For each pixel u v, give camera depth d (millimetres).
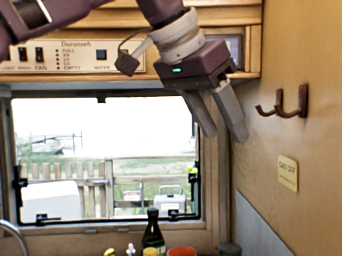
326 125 414
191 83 417
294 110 475
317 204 446
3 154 1061
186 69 402
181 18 371
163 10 371
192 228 1073
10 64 686
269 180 650
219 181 1078
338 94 385
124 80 683
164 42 388
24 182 1105
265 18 657
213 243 1069
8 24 322
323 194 428
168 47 391
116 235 1063
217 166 1042
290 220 546
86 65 688
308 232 478
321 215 436
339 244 395
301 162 492
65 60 686
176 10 377
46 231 1069
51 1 341
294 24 511
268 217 665
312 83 450
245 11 673
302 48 482
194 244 1069
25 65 686
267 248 665
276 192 610
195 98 477
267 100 649
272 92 618
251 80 769
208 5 656
